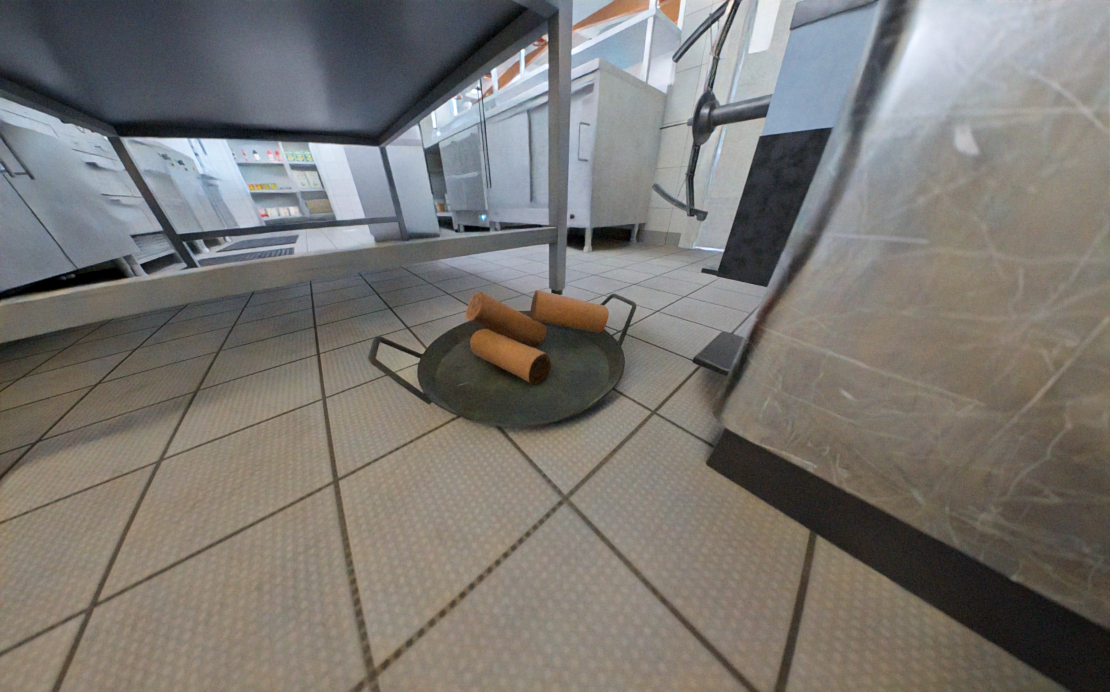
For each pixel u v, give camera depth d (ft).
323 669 0.547
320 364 1.695
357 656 0.569
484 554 0.760
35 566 0.664
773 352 0.677
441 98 3.157
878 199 0.453
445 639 0.599
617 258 4.688
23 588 0.615
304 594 0.667
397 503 0.895
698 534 0.795
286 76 2.615
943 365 0.458
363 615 0.634
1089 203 0.294
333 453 1.077
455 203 8.540
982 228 0.375
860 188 0.466
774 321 0.655
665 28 4.238
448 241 1.828
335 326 2.235
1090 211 0.296
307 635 0.596
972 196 0.372
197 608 0.624
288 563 0.728
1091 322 0.321
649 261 4.441
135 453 1.052
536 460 1.047
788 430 0.712
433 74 2.821
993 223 0.365
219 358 1.780
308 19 1.810
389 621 0.626
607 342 1.780
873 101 0.417
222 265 1.194
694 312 2.401
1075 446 0.360
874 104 0.417
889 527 0.622
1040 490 0.401
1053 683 0.456
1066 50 0.270
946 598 0.567
